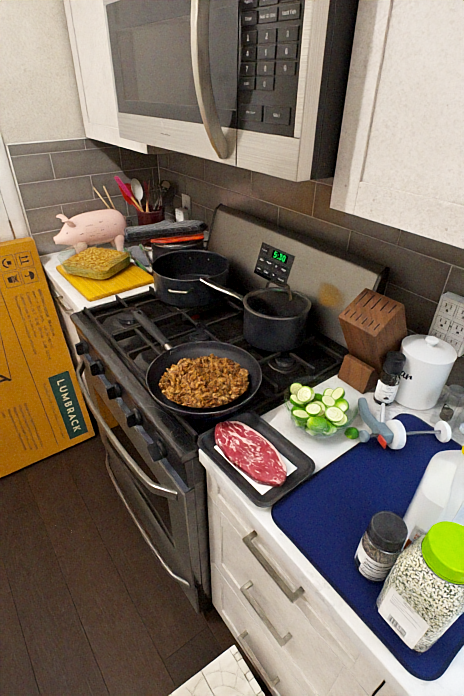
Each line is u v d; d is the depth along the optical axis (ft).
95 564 5.016
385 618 1.831
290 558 2.170
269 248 4.205
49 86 4.850
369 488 2.522
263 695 3.238
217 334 4.131
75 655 4.191
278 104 2.103
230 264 4.727
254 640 3.570
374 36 1.853
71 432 6.477
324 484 2.546
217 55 2.348
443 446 2.816
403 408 3.162
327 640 2.278
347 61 2.007
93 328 4.121
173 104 2.897
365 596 1.984
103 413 4.764
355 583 2.037
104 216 5.565
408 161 1.953
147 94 3.181
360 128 2.080
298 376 3.570
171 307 4.383
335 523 2.320
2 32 4.336
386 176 2.076
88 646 4.264
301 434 2.923
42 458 6.321
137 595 4.716
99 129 4.888
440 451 2.777
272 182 4.259
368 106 2.002
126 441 5.360
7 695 3.881
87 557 5.089
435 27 1.651
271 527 2.311
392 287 3.490
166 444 2.934
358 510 2.392
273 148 2.240
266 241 4.238
